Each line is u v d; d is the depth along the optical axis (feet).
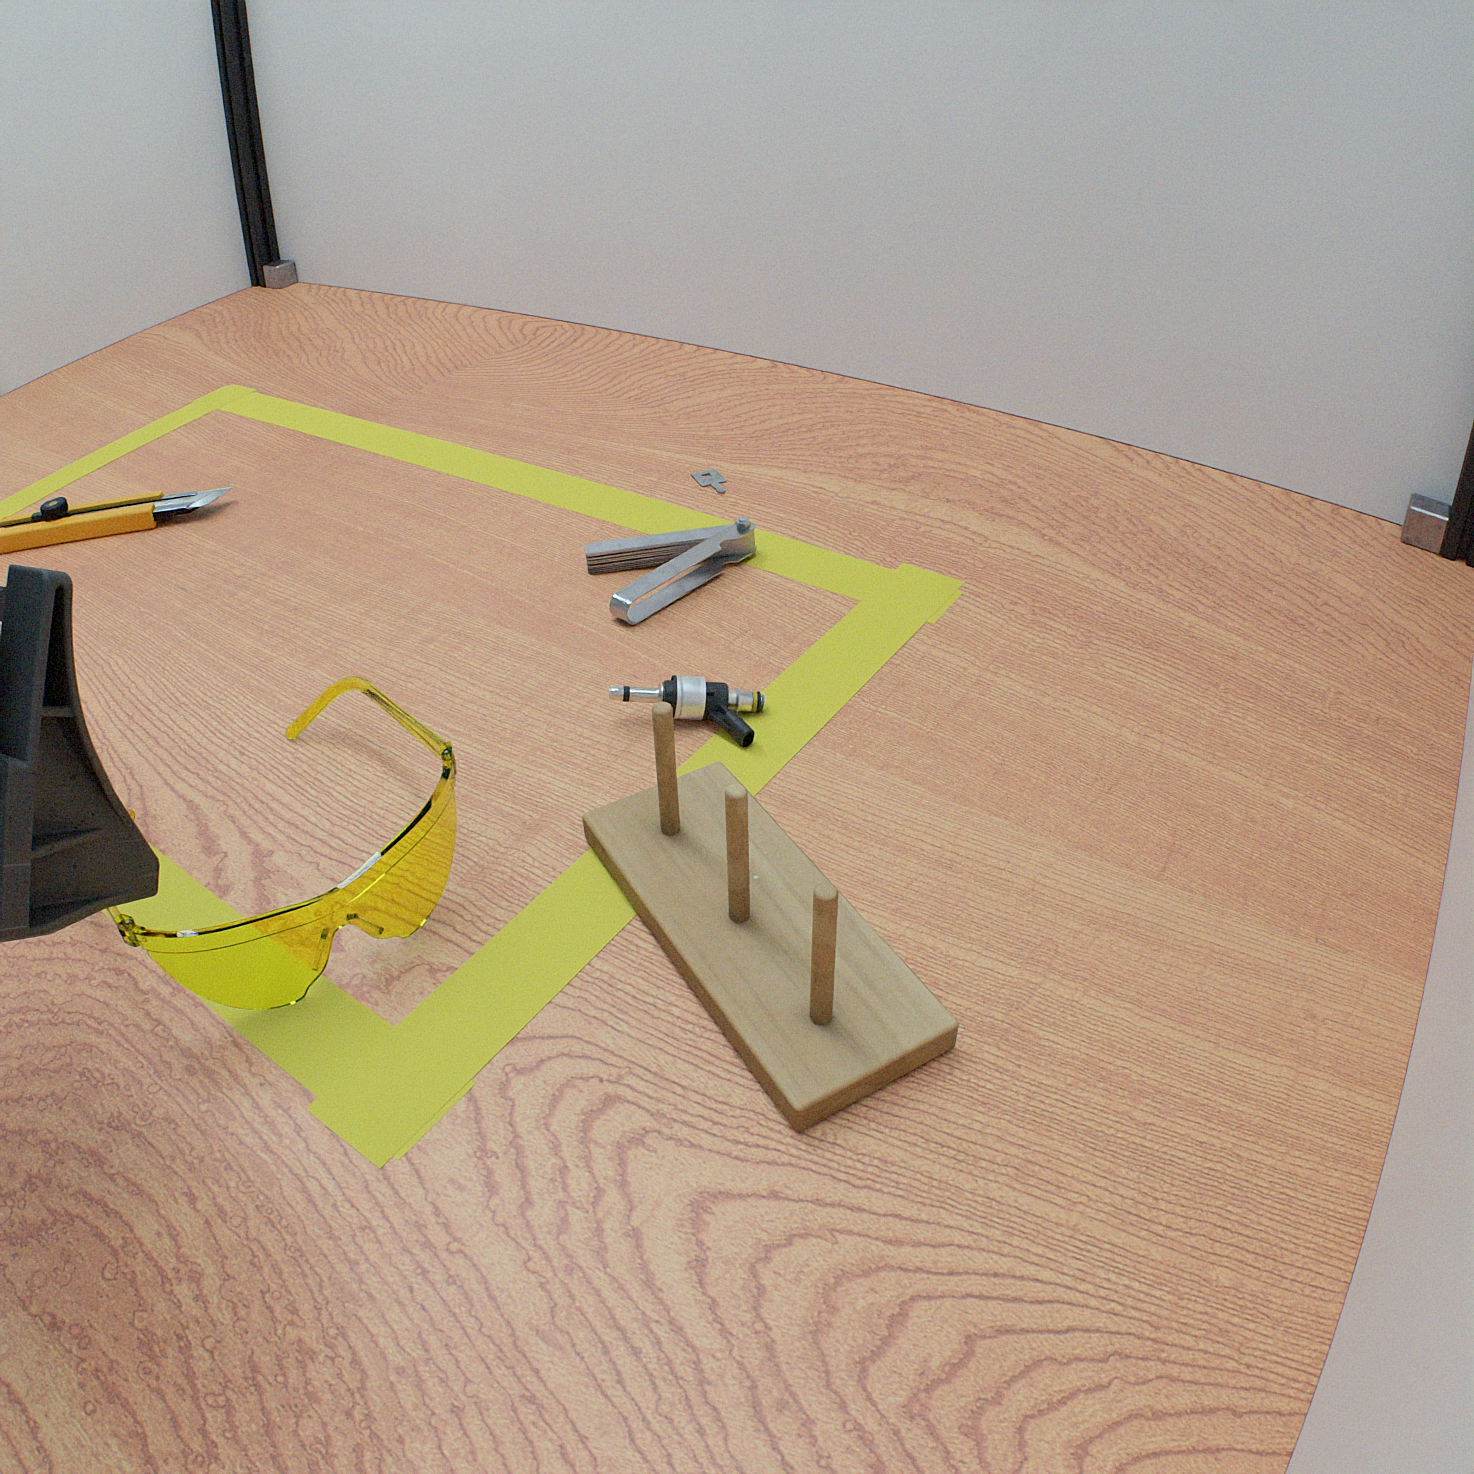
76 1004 1.364
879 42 2.476
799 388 2.958
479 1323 1.052
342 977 1.417
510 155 3.252
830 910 1.188
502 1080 1.294
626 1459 0.941
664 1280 1.094
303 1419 0.955
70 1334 0.996
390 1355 1.018
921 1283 1.083
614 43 2.857
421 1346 1.028
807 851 1.591
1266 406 2.419
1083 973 1.401
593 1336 1.044
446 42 3.149
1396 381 2.209
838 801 1.673
